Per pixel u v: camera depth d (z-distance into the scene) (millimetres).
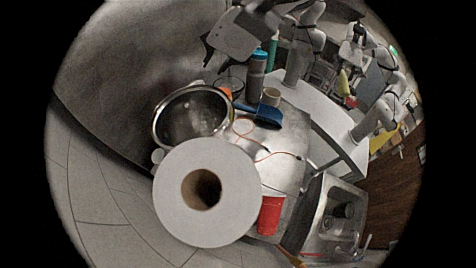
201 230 85
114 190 131
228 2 275
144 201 205
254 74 363
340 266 103
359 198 288
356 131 402
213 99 292
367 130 326
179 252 112
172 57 280
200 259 120
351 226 257
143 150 334
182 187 108
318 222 266
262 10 58
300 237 275
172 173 113
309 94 617
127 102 214
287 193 307
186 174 113
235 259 164
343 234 268
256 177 112
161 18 146
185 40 278
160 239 116
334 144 453
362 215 230
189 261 101
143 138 319
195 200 133
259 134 413
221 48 183
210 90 271
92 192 66
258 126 431
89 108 105
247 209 97
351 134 444
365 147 414
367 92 1462
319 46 329
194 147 129
